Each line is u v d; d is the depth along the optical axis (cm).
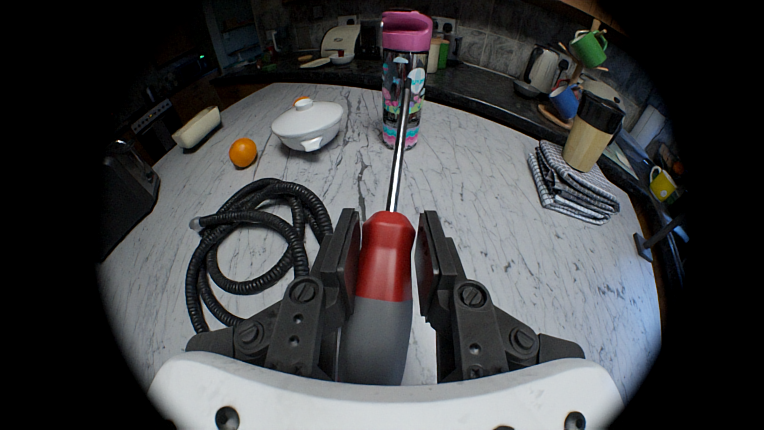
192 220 21.0
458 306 5.0
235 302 18.8
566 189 24.8
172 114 140.8
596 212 25.1
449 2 61.9
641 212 35.9
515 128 51.4
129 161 19.5
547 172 29.0
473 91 53.8
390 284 8.0
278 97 55.6
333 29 77.6
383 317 7.5
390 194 10.1
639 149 39.8
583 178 23.2
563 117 43.9
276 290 20.3
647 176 39.1
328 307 5.5
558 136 43.2
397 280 8.2
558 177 25.5
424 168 32.9
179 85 139.6
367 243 8.9
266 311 5.0
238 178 31.3
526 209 28.4
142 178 23.3
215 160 35.3
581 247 24.2
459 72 69.1
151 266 19.4
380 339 7.3
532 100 58.1
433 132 40.3
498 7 53.9
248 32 168.8
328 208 27.5
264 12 93.5
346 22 88.7
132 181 19.9
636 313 16.0
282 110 48.2
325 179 30.9
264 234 24.6
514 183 31.9
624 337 14.5
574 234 25.7
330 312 5.6
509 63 72.9
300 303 5.1
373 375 6.9
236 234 24.4
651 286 18.1
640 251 22.1
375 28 63.6
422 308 7.3
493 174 33.0
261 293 19.9
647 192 32.4
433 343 17.7
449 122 43.6
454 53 69.9
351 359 7.2
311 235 24.8
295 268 18.2
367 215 26.9
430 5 66.7
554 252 23.8
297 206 24.0
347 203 28.1
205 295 17.3
